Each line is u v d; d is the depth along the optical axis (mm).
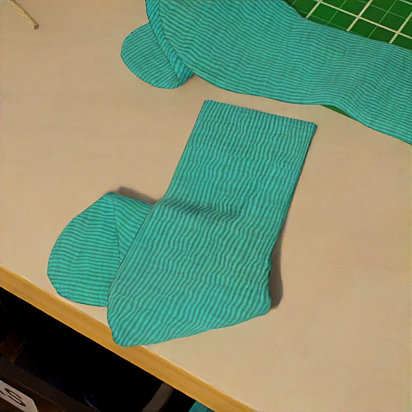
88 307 467
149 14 553
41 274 479
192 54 539
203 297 447
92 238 486
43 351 1141
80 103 542
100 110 539
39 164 518
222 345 453
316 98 525
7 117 538
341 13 572
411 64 541
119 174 513
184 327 445
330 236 486
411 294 465
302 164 510
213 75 542
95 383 1105
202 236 471
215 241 471
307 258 479
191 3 538
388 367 444
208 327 448
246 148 515
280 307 464
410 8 572
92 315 465
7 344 1328
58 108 541
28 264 483
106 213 494
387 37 559
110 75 554
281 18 561
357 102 521
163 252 467
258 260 467
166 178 510
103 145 524
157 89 546
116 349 479
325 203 498
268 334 456
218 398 449
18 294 501
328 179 506
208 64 542
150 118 534
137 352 465
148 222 475
